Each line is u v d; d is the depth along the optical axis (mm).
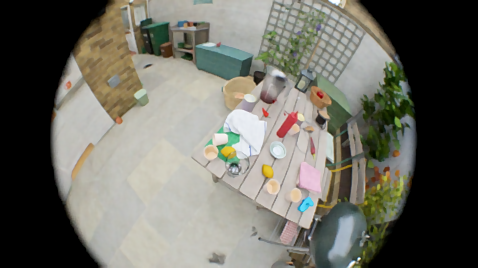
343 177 1042
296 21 1070
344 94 1359
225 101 1676
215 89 1922
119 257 441
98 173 866
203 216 980
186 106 1639
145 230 761
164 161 1189
